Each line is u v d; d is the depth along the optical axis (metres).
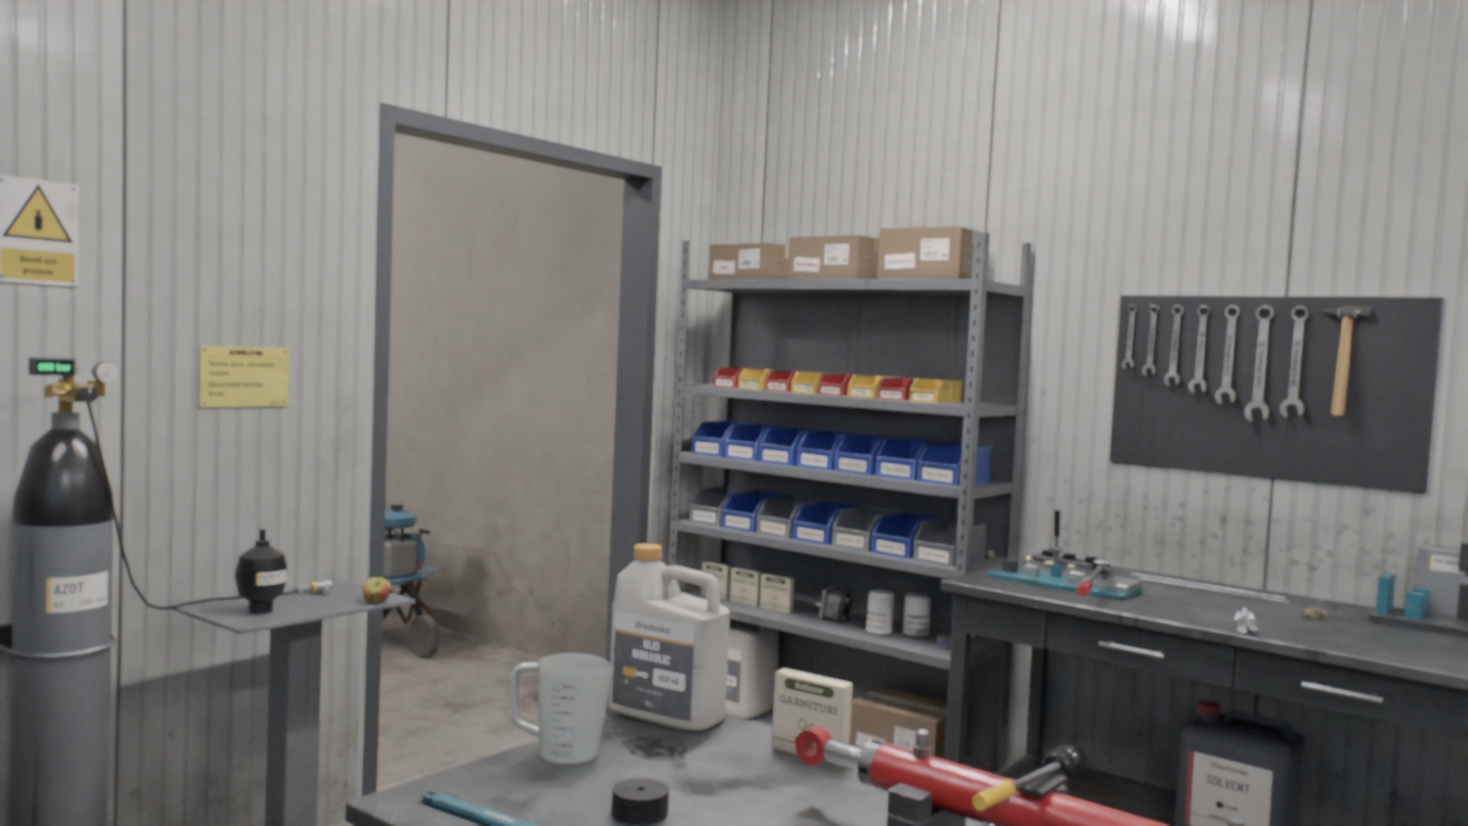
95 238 2.937
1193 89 3.643
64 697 2.721
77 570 2.715
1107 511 3.842
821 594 4.516
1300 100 3.455
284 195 3.325
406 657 5.469
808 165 4.553
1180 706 3.711
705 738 1.963
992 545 4.060
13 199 2.783
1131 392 3.770
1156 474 3.739
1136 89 3.752
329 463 3.503
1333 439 3.408
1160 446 3.717
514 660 5.495
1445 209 3.236
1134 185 3.762
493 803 1.654
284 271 3.342
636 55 4.410
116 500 3.024
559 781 1.746
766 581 4.386
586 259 5.335
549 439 5.519
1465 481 3.221
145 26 2.995
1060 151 3.914
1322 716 3.457
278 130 3.297
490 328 5.767
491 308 5.759
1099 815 1.425
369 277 3.564
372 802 1.641
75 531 2.706
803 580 4.568
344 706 3.612
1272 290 3.513
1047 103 3.939
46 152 2.836
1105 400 3.837
